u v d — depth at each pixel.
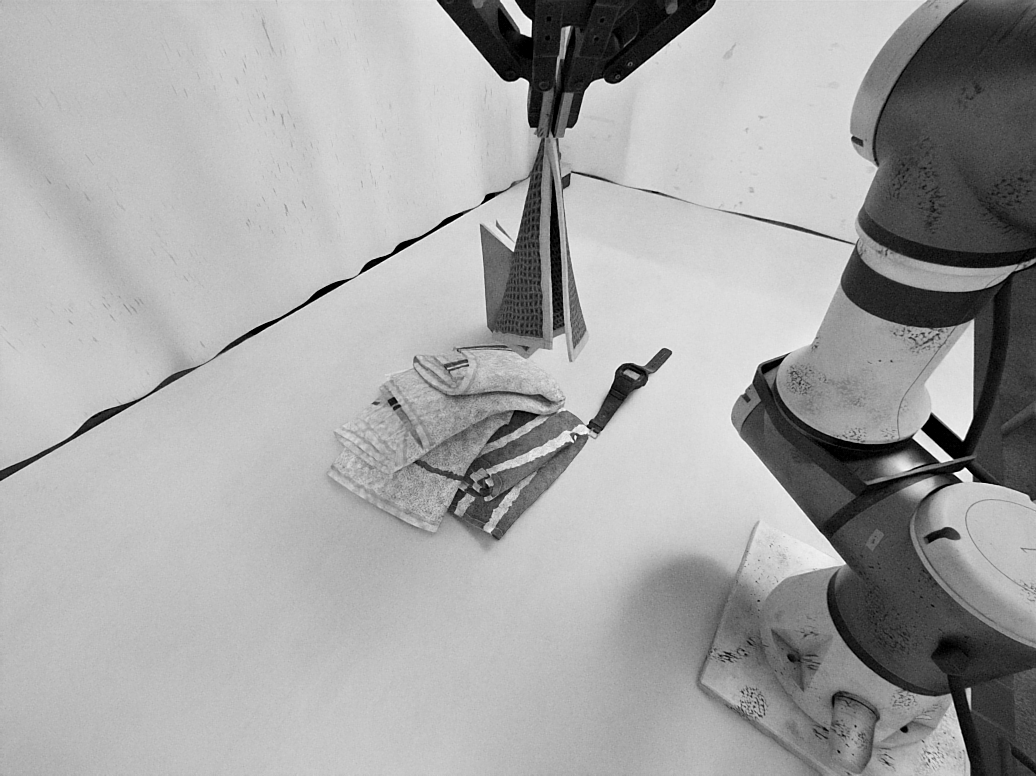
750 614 0.413
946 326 0.232
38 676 0.395
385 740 0.363
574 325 0.362
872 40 0.749
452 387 0.517
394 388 0.573
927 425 0.317
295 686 0.389
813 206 0.934
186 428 0.589
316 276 0.795
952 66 0.175
